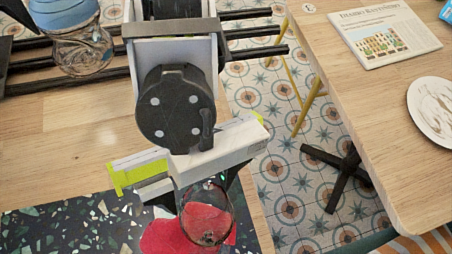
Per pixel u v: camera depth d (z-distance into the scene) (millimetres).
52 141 606
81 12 305
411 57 806
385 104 720
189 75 234
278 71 1703
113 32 741
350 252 810
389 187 617
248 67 1699
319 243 1274
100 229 532
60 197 553
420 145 672
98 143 613
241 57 739
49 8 290
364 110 706
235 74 1669
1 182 555
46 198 549
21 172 568
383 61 773
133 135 628
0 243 502
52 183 564
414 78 770
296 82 1677
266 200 1350
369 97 725
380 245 824
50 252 504
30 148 594
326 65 762
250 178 605
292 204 1350
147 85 228
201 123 244
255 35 780
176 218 520
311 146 1460
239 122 376
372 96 728
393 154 656
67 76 660
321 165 1451
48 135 611
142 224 544
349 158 1336
